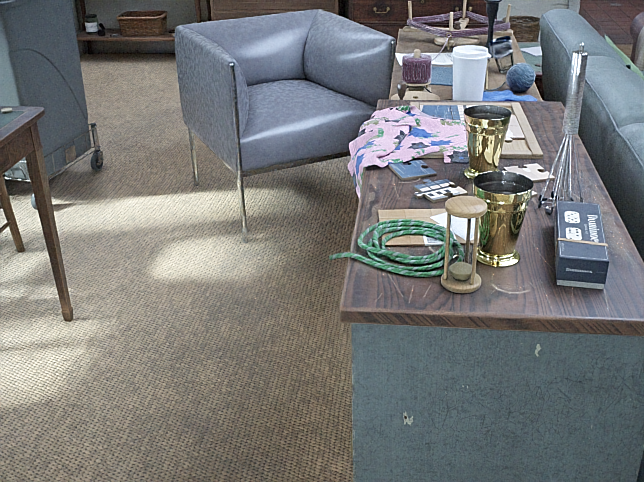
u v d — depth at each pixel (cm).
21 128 211.8
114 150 397.8
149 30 545.6
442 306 103.1
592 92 190.6
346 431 204.6
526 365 105.6
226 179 360.0
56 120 337.1
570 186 124.9
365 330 106.0
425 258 113.9
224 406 214.8
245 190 348.0
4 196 285.3
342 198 337.8
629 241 118.3
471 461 114.7
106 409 214.9
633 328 99.6
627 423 108.2
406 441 114.4
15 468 195.2
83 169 375.3
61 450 200.7
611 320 99.6
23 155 219.9
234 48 323.6
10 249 302.1
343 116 300.8
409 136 159.3
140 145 403.5
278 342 241.7
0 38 303.9
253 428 206.5
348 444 200.2
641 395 105.7
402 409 111.6
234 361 233.4
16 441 204.1
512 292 105.9
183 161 381.7
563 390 106.8
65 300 251.0
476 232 102.1
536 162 147.7
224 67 272.4
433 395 109.8
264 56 327.3
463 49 194.9
